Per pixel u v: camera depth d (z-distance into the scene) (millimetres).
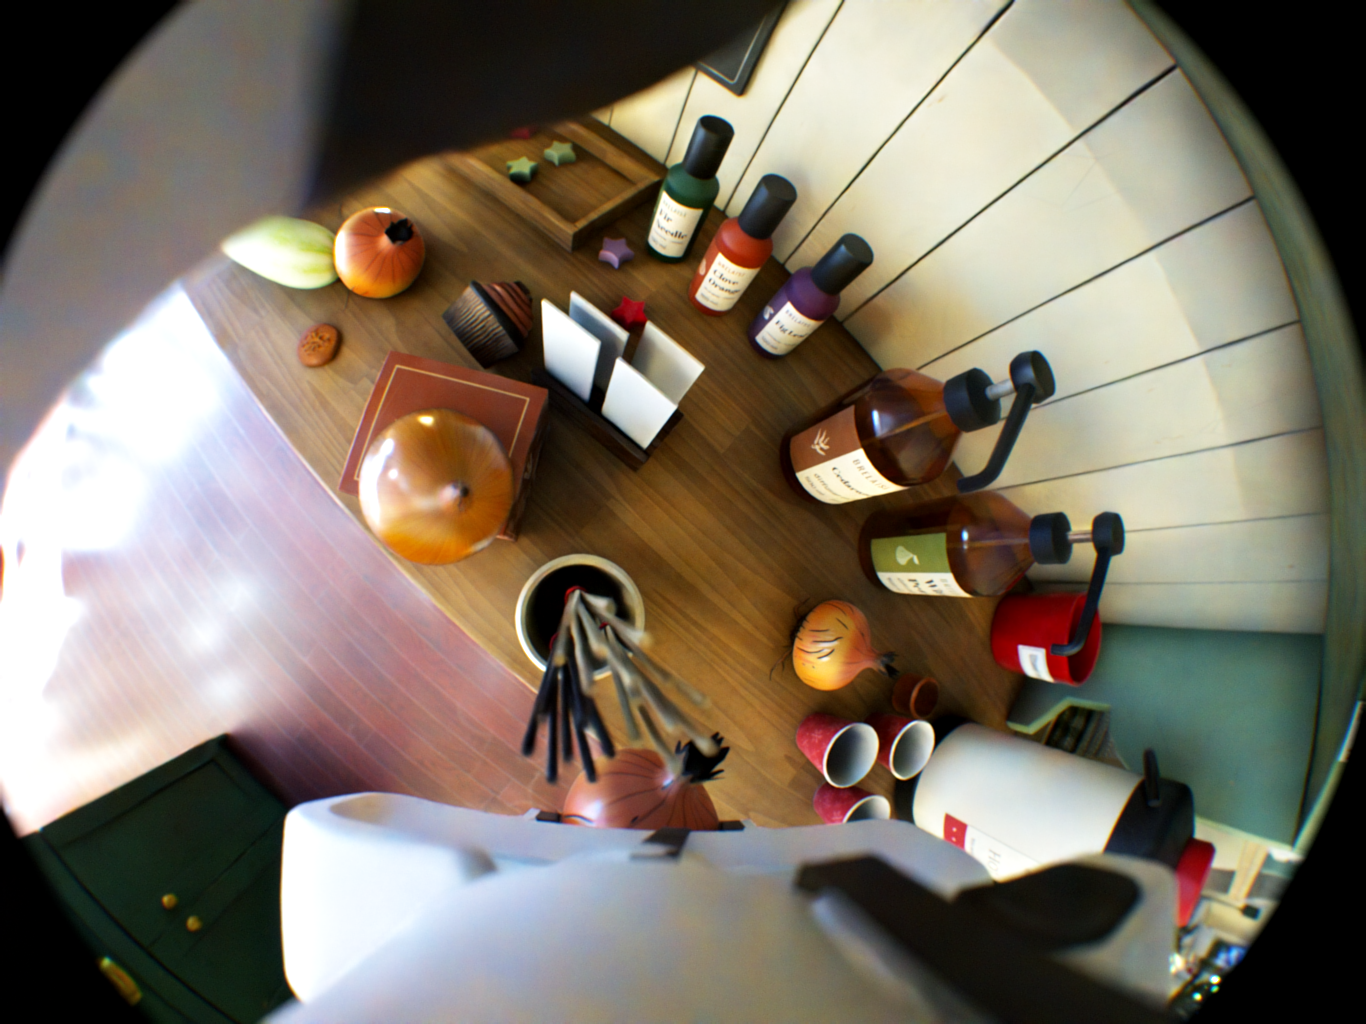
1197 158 81
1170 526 244
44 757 496
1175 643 281
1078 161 139
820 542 367
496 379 235
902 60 161
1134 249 149
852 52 175
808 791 345
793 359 379
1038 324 245
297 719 890
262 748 843
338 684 939
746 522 350
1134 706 289
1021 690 440
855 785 359
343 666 949
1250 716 165
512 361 311
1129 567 310
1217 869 250
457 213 306
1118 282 173
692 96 276
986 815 260
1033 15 89
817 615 309
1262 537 163
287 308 260
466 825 105
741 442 355
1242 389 135
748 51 209
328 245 234
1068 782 220
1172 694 255
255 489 912
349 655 958
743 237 265
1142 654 314
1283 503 136
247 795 710
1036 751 273
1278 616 167
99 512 712
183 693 776
